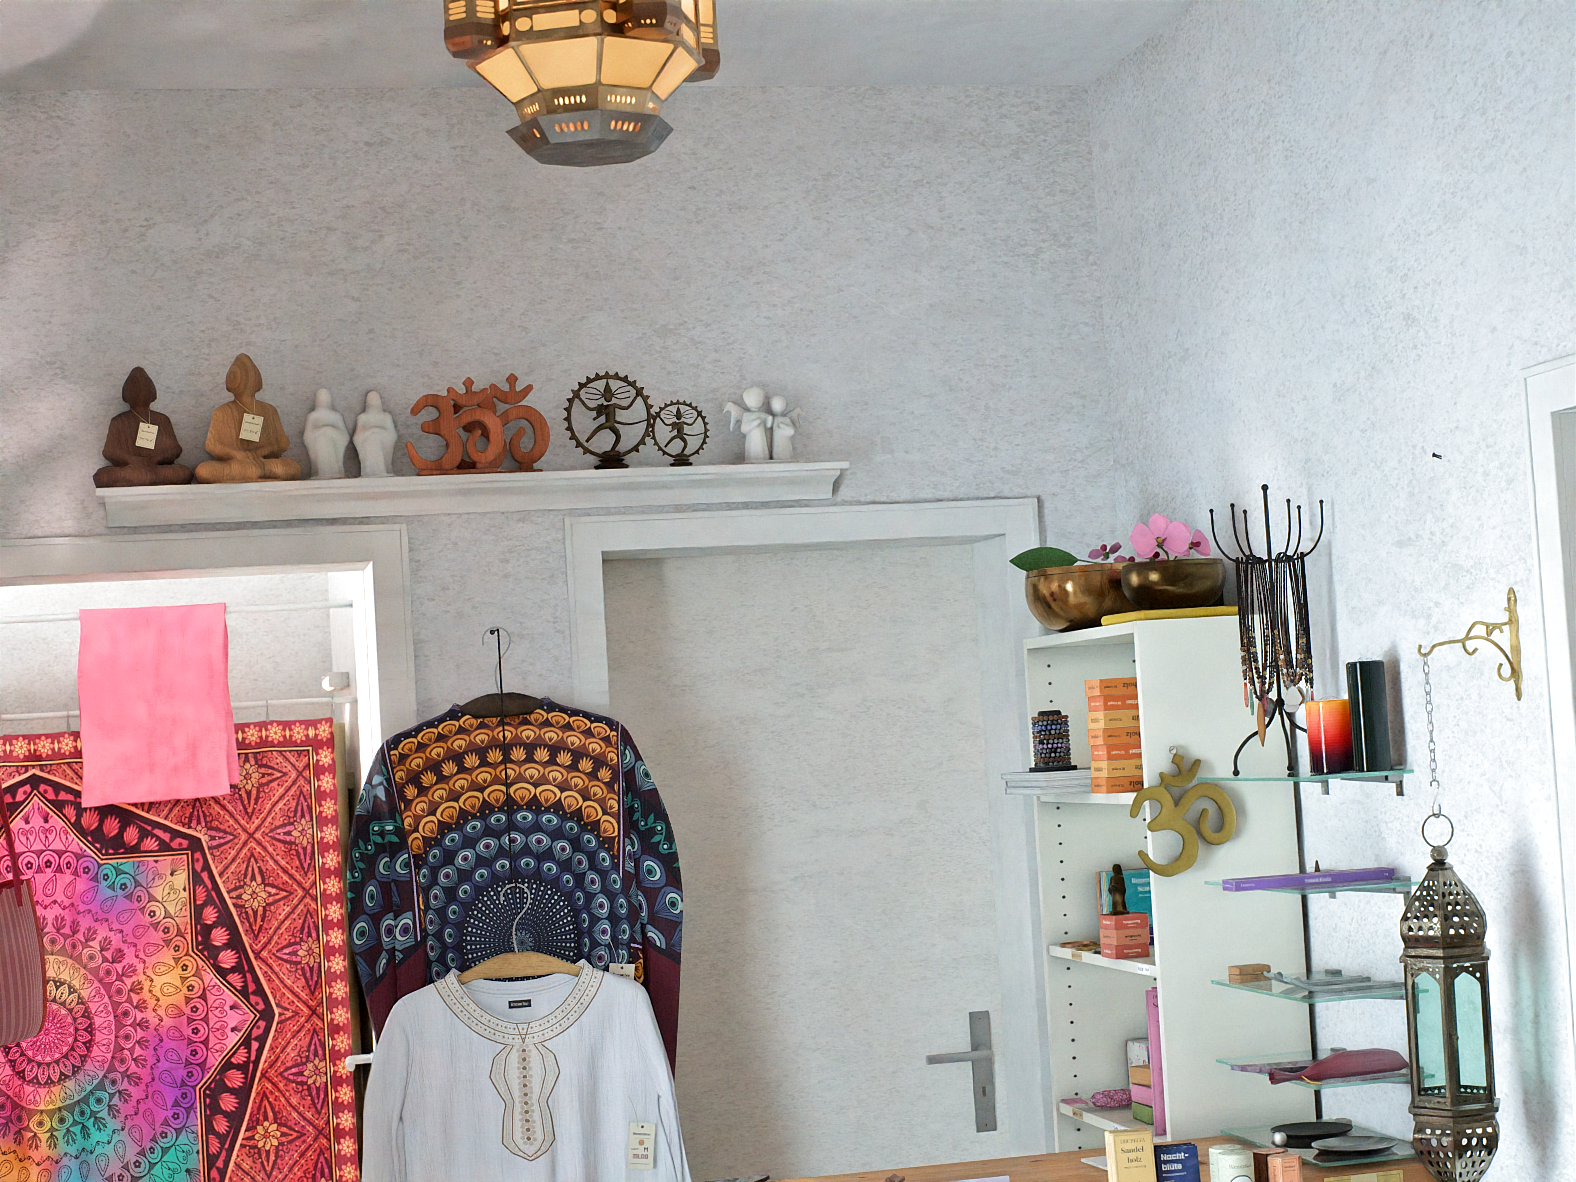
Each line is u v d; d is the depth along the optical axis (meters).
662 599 4.991
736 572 5.026
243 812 7.310
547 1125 4.528
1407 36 3.724
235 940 7.246
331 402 4.626
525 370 4.754
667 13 2.822
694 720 4.989
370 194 4.713
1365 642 3.953
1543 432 3.375
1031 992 4.890
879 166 4.929
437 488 4.609
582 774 4.663
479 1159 4.497
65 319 4.579
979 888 5.090
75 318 4.583
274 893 7.291
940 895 5.072
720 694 5.003
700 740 4.989
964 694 5.110
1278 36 4.157
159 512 4.560
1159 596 4.216
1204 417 4.536
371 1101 4.469
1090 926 4.707
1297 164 4.111
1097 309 5.005
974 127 4.976
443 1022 4.494
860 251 4.909
